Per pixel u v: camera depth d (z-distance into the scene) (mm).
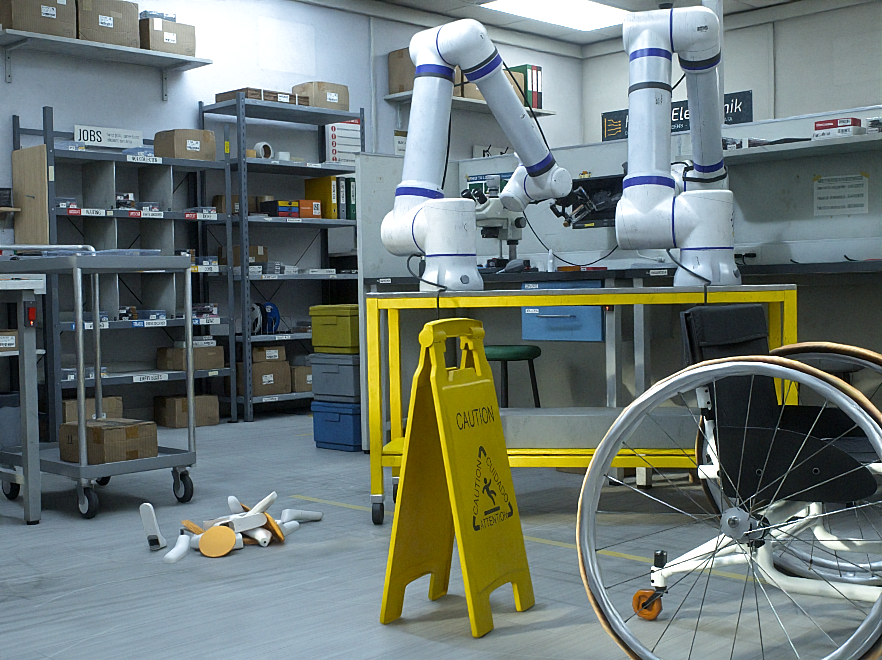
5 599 2678
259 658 2206
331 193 6730
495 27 8243
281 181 6957
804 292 4128
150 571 2921
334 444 5101
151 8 6317
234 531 3180
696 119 3691
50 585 2800
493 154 8246
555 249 4931
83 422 3584
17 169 5693
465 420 2395
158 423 6209
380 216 4979
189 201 6467
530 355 4537
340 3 7216
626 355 4689
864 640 1770
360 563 2961
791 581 2051
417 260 5139
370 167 4936
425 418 2447
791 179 4148
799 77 7734
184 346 6109
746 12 7945
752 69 7979
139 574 2892
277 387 6497
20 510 3802
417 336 5143
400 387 3765
